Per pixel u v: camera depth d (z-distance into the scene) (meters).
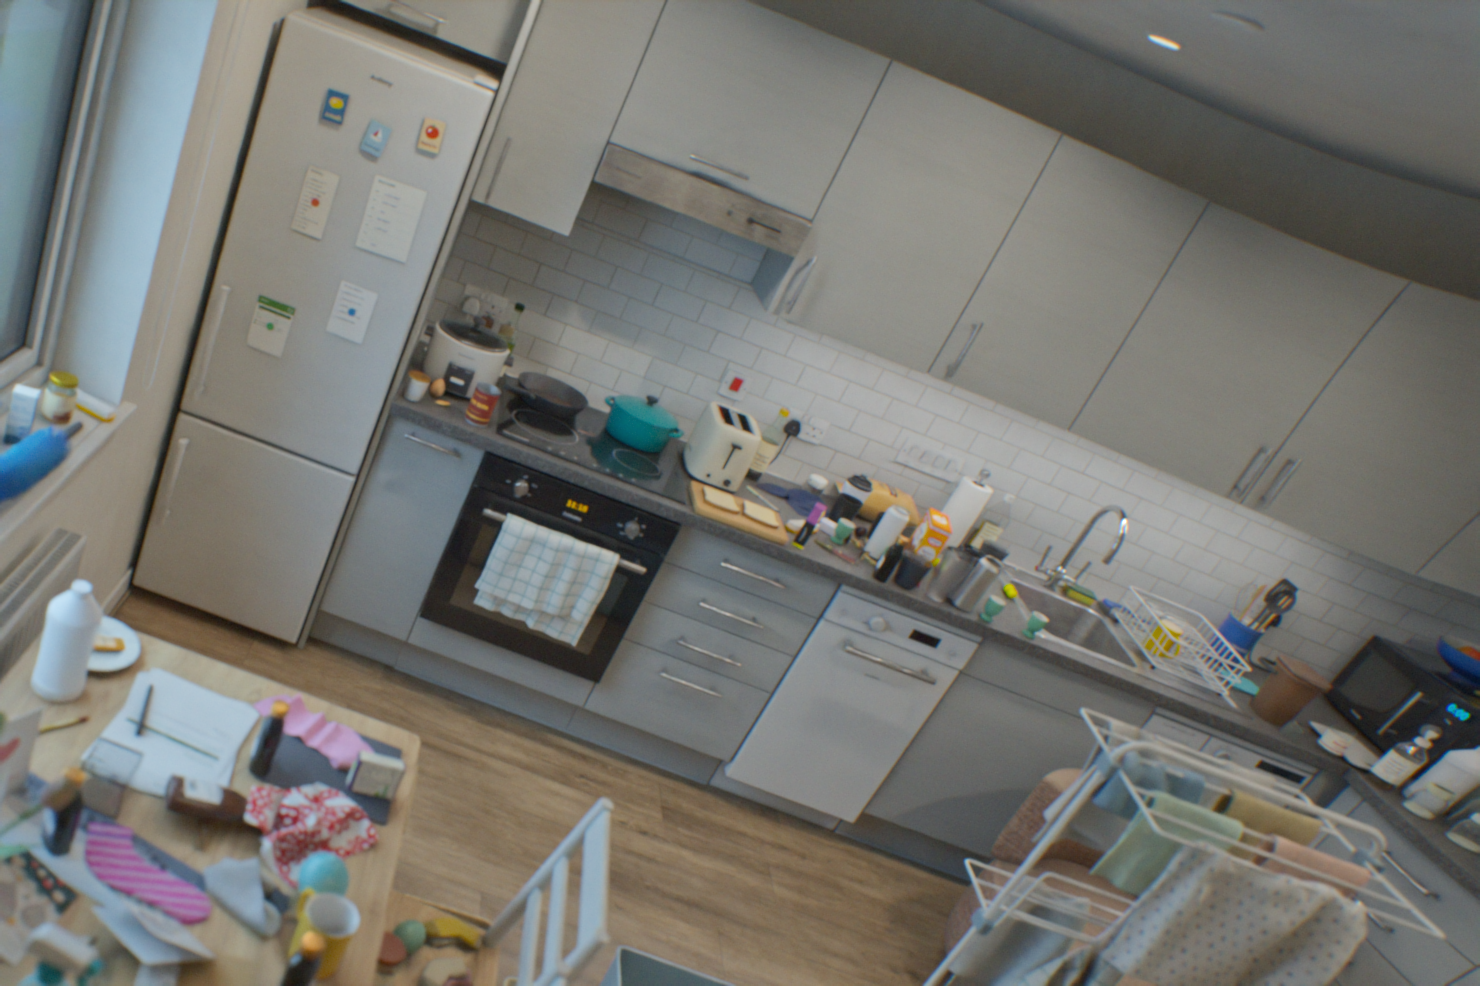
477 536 3.417
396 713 3.584
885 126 3.054
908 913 3.586
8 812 1.754
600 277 3.648
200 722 2.069
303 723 2.161
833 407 3.729
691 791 3.763
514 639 3.555
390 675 3.749
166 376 3.149
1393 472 3.253
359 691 3.617
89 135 2.430
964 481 3.684
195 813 1.833
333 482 3.375
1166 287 3.125
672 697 3.620
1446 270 3.307
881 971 3.304
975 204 3.106
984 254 3.159
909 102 3.020
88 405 2.659
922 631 3.388
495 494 3.351
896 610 3.377
